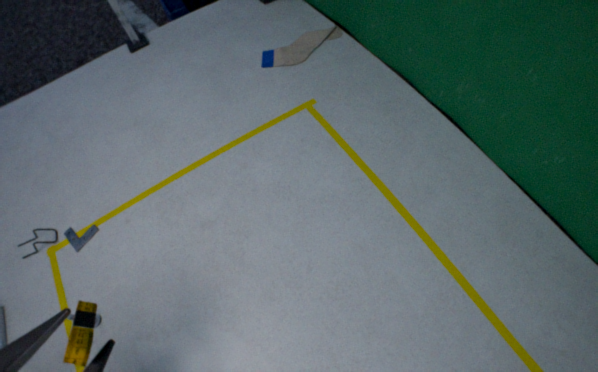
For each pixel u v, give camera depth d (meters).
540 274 0.474
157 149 0.653
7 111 0.770
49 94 0.785
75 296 0.518
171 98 0.722
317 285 0.501
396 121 0.636
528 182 0.529
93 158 0.660
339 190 0.574
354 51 0.745
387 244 0.522
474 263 0.494
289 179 0.593
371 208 0.554
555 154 0.451
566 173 0.451
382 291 0.488
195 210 0.579
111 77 0.786
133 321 0.492
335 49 0.753
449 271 0.492
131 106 0.724
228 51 0.783
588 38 0.334
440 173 0.574
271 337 0.469
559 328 0.434
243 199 0.581
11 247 0.574
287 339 0.466
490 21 0.435
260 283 0.509
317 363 0.447
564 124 0.413
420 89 0.665
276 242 0.539
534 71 0.413
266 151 0.626
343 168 0.595
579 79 0.364
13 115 0.760
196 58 0.783
